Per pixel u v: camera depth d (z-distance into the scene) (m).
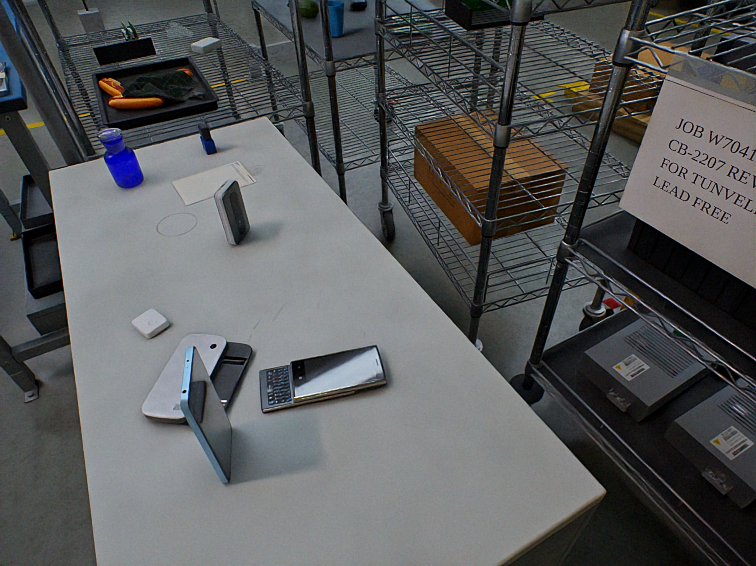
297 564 0.497
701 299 0.838
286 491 0.550
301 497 0.545
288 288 0.788
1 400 1.544
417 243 2.030
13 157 2.681
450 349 0.687
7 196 2.399
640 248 0.910
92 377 0.675
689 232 0.720
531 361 1.216
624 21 3.959
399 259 1.961
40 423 1.479
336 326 0.725
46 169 1.219
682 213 0.719
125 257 0.859
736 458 0.963
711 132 0.644
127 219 0.942
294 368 0.654
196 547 0.512
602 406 1.127
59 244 0.893
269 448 0.588
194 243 0.881
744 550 0.906
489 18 1.434
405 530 0.516
